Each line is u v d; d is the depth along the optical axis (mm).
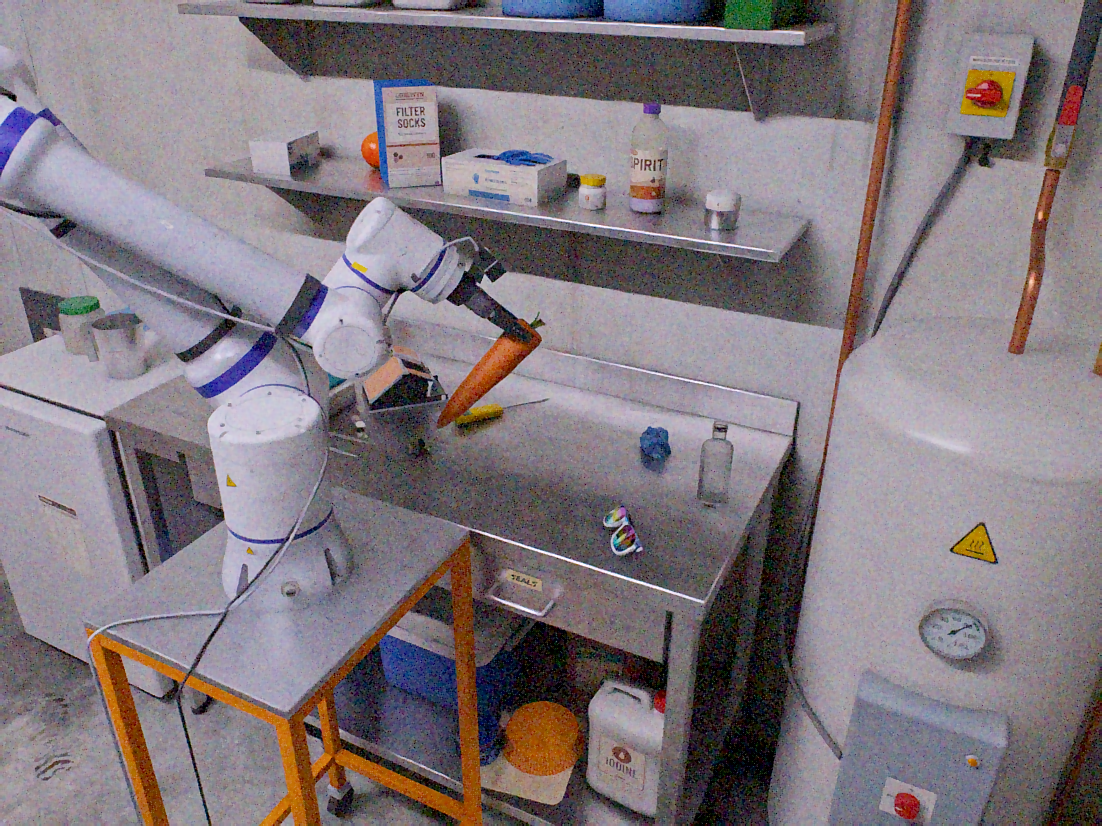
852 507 1364
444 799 1849
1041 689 1311
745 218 1639
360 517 1532
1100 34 1342
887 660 1374
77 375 2178
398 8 1714
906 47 1468
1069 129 1336
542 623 2343
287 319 1226
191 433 1823
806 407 1810
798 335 1756
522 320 1505
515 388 2026
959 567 1244
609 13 1474
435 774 1916
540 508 1592
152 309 1305
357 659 1271
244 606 1316
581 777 1906
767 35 1333
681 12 1424
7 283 2916
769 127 1620
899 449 1250
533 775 1908
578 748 1951
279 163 1906
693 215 1653
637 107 1716
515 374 2092
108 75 2323
